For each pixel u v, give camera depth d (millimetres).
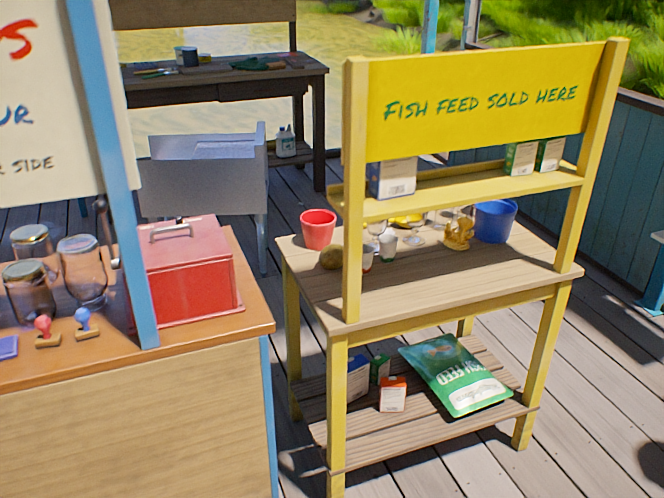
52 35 907
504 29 10215
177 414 1331
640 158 2658
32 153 982
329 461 1679
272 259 3163
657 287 2692
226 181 2663
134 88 3155
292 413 2105
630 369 2392
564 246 1559
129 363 1212
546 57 1266
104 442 1292
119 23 3442
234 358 1311
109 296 1392
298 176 4188
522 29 9708
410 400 1933
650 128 2577
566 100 1346
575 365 2413
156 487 1422
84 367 1177
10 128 951
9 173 984
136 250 1098
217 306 1314
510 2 10639
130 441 1319
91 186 1046
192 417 1352
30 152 980
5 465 1224
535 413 1930
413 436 1798
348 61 1086
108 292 1407
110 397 1238
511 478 1927
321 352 2480
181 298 1268
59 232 3419
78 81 954
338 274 1595
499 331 2611
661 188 2579
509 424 2129
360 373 1881
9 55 899
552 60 1276
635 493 1869
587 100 1370
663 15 8557
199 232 1343
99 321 1305
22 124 954
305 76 3515
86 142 1006
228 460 1469
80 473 1311
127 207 1050
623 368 2408
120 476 1361
